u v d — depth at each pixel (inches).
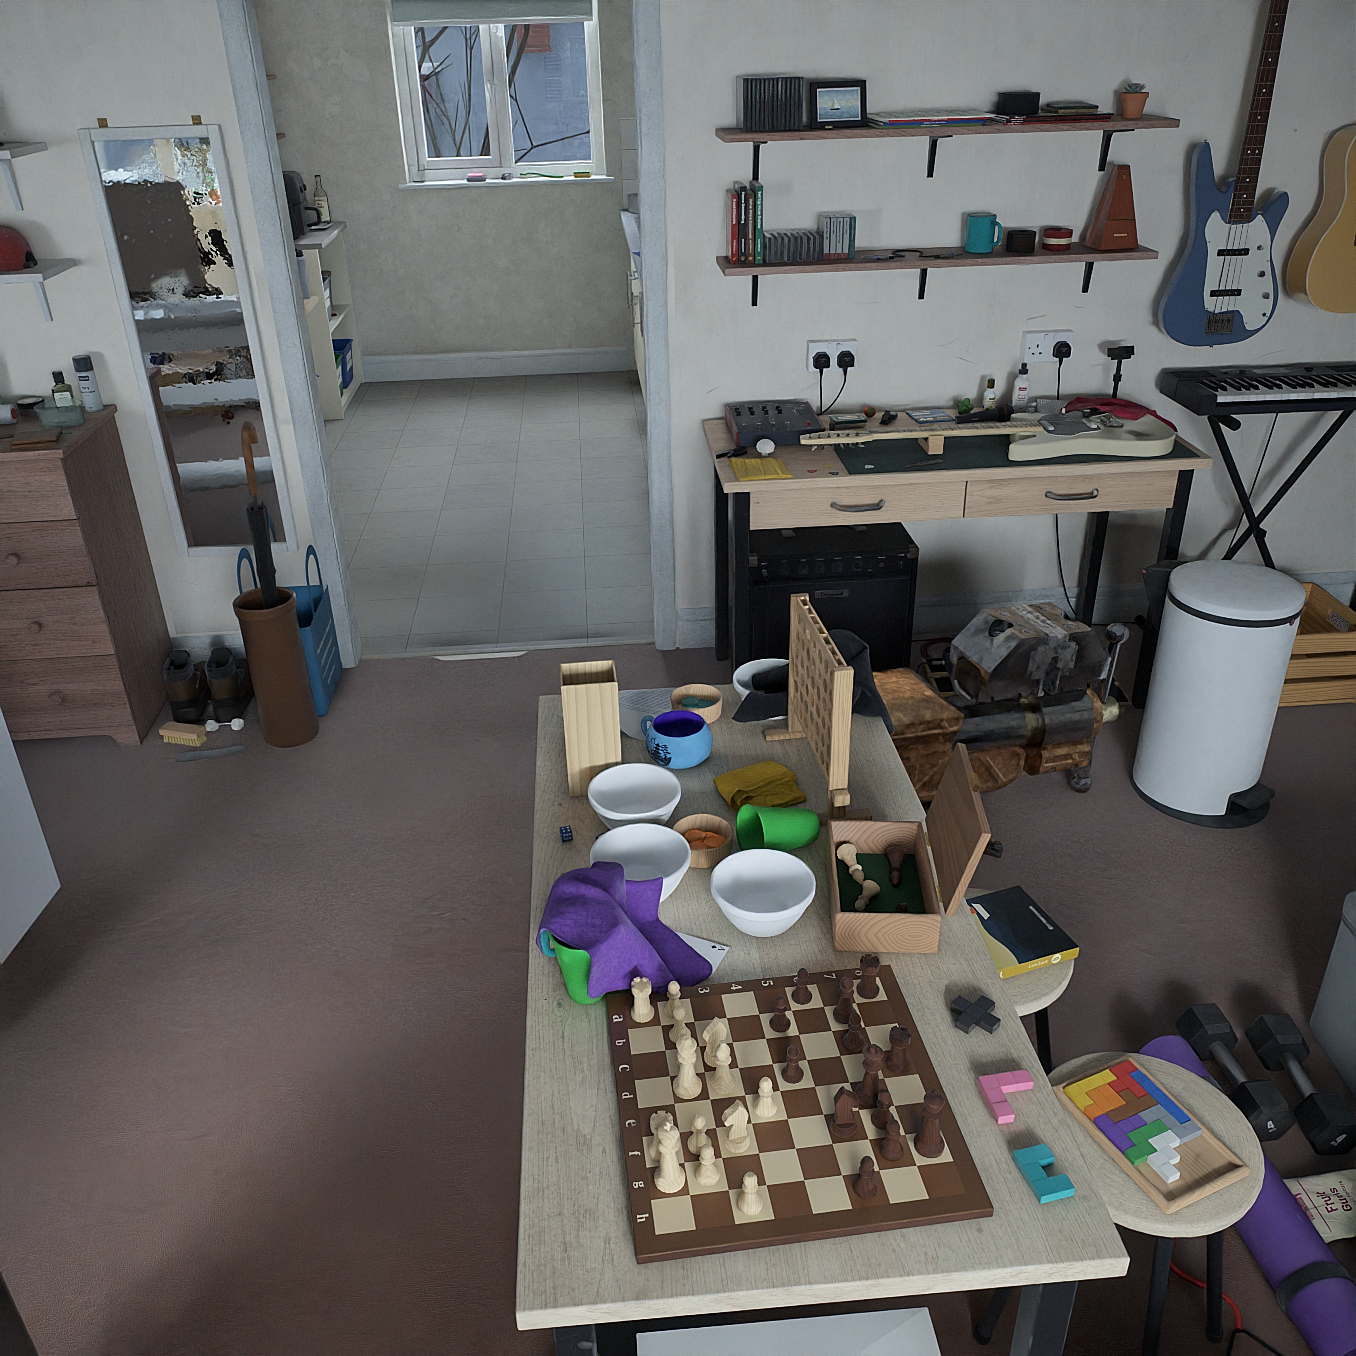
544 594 172.47
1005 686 110.84
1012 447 124.16
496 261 269.91
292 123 253.49
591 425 245.01
